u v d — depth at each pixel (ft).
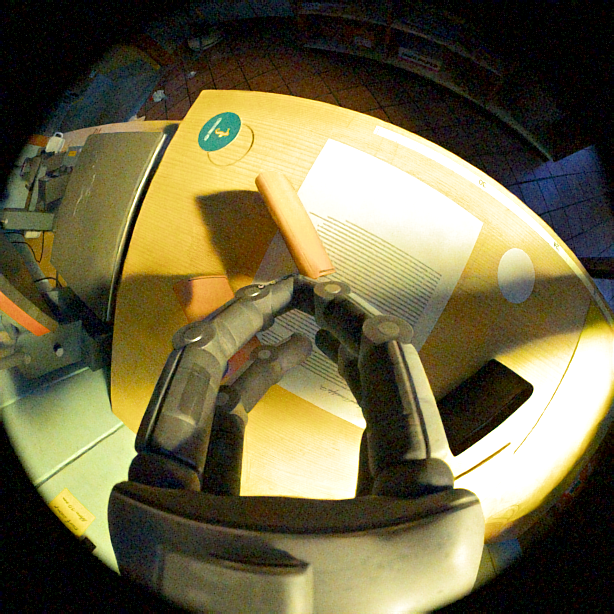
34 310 0.625
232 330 0.286
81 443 0.854
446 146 3.049
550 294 0.725
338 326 0.298
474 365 0.835
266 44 3.111
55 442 0.690
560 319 0.724
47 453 0.573
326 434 0.976
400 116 3.092
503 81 1.551
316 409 0.965
